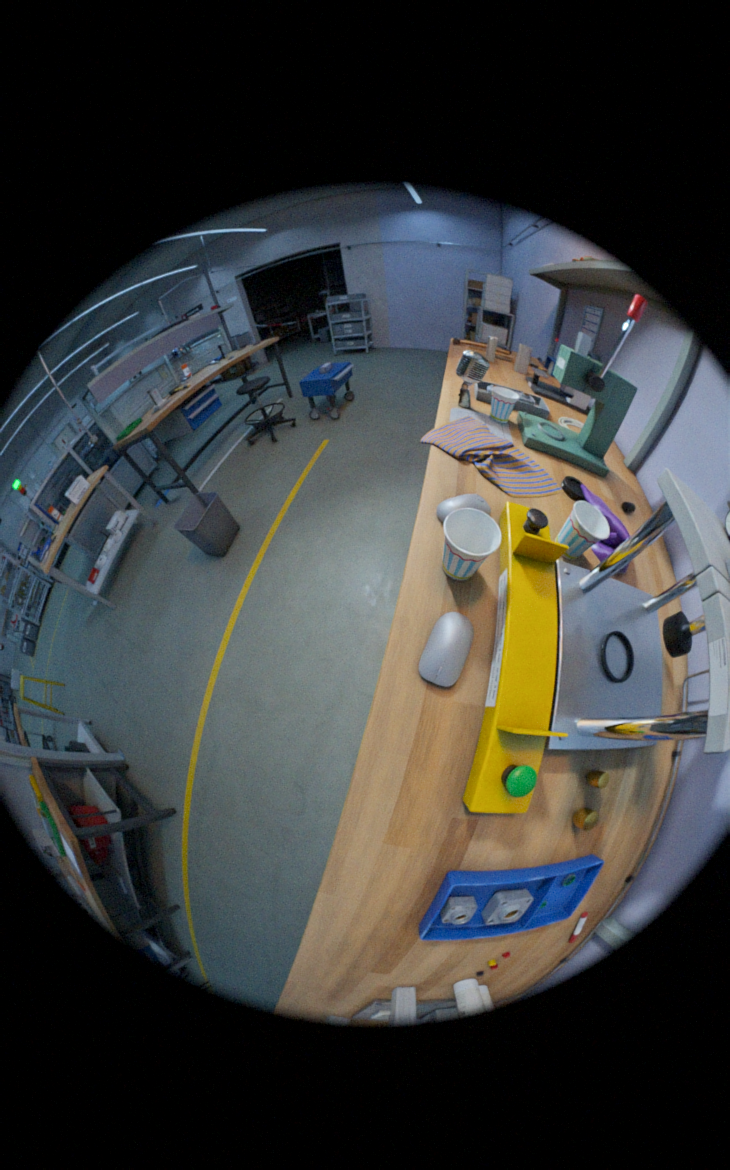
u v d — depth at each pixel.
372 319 2.676
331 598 1.357
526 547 0.318
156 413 1.075
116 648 1.365
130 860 0.618
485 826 0.243
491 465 0.452
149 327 1.714
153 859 0.697
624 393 0.246
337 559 1.445
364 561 1.425
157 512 1.892
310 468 1.788
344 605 1.336
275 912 0.644
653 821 0.147
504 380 0.704
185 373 1.327
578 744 0.244
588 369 0.253
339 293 3.033
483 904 0.174
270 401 2.509
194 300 1.574
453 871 0.214
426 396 2.184
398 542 1.454
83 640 1.438
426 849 0.239
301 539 1.524
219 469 1.976
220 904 0.615
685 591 0.197
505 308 1.215
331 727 1.112
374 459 1.763
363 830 0.258
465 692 0.321
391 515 1.534
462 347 0.941
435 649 0.323
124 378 0.713
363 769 0.294
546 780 0.256
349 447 1.853
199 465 2.087
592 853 0.172
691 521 0.093
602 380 0.241
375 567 1.405
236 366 1.730
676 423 0.207
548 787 0.251
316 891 0.742
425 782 0.280
